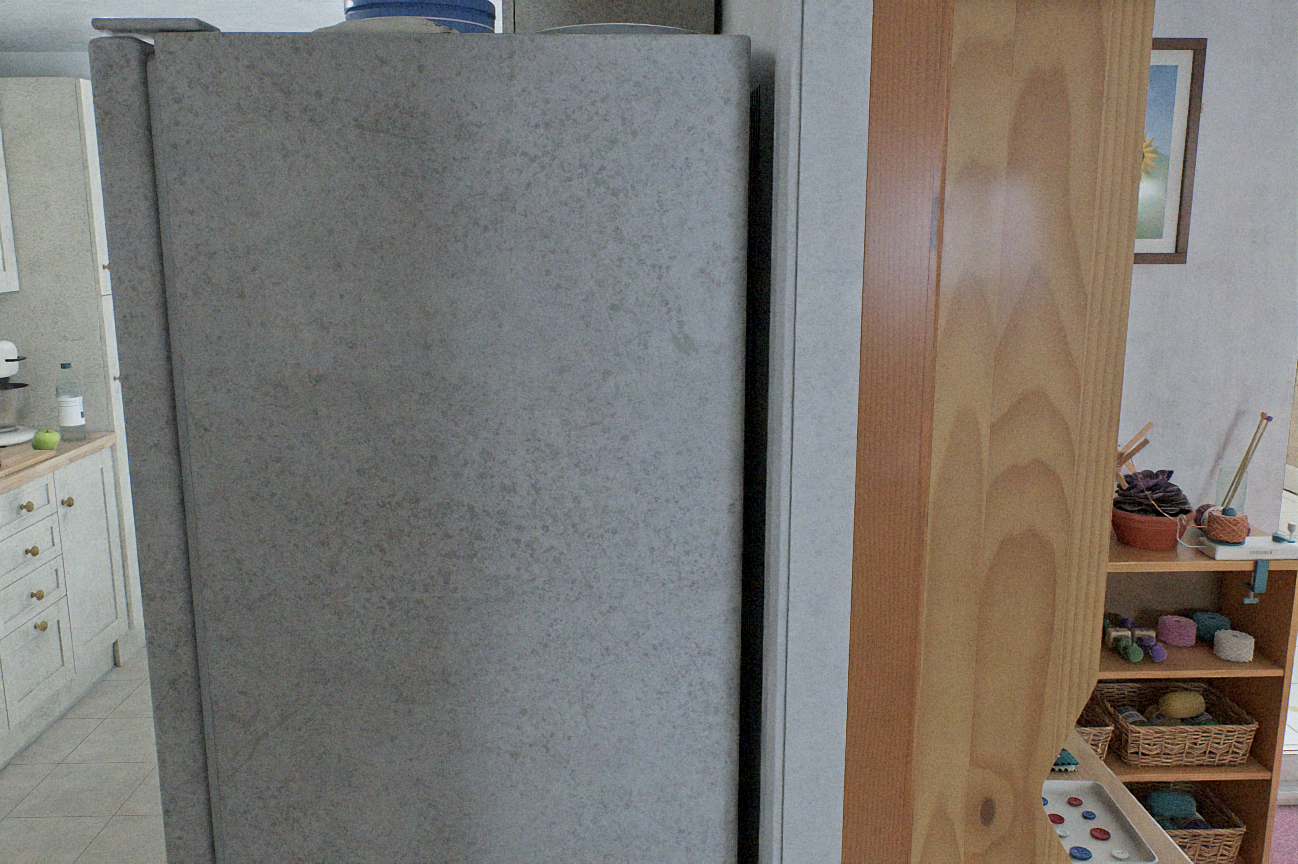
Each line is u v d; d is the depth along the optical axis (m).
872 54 0.923
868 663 1.032
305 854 1.164
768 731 1.058
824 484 0.996
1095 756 1.641
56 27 3.631
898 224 0.952
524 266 1.051
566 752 1.151
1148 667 2.563
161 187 1.036
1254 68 2.594
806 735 1.044
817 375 0.976
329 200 1.032
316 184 1.029
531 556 1.108
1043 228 1.106
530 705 1.140
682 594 1.122
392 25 1.107
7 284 3.669
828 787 1.056
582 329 1.064
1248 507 2.810
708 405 1.084
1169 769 2.619
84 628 3.680
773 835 1.070
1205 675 2.549
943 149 0.946
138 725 3.566
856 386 0.979
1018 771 1.224
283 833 1.158
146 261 1.037
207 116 1.013
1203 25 2.570
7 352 3.604
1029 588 1.182
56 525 3.487
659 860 1.180
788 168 0.945
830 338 0.970
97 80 1.004
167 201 1.039
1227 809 2.741
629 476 1.095
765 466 1.169
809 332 0.968
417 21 1.124
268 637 1.115
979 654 1.195
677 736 1.152
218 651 1.116
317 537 1.096
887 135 0.937
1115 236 1.110
